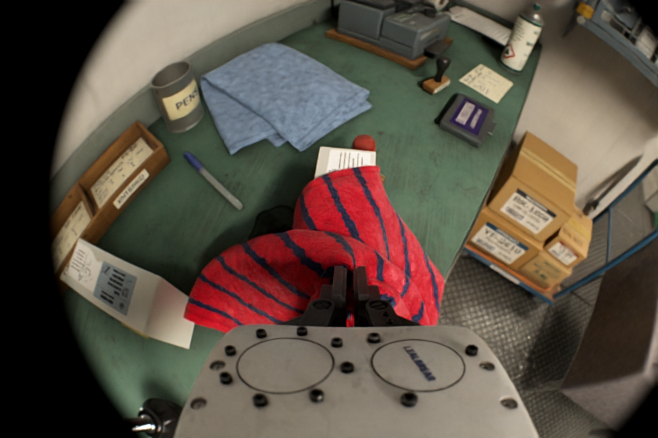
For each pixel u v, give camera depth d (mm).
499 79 594
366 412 58
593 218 1130
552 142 1132
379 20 510
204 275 242
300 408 58
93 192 299
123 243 282
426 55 595
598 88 822
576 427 933
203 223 320
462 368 77
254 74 432
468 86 551
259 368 73
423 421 56
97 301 163
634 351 557
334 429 52
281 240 216
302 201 254
